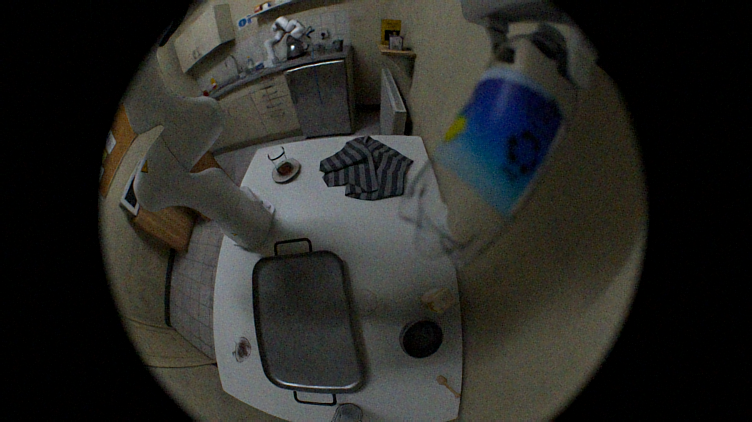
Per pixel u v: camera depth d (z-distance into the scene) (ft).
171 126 0.349
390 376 0.861
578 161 0.263
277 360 0.862
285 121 4.983
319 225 1.462
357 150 1.799
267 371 0.771
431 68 1.412
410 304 1.148
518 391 0.264
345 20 3.133
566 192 0.345
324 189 1.648
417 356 0.844
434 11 0.838
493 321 0.727
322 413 0.634
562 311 0.279
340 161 1.743
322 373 0.851
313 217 1.500
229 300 1.069
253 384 0.678
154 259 2.148
